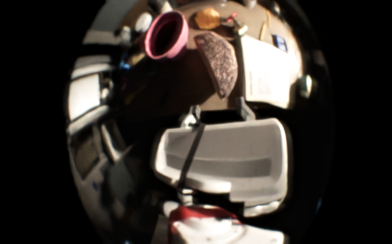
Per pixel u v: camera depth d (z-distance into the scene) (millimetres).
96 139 1321
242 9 164
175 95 317
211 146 93
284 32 128
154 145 1527
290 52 159
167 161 111
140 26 184
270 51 191
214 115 1220
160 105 322
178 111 335
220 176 75
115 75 361
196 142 97
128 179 1977
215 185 62
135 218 64
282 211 830
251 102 290
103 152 1404
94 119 757
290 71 198
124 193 1554
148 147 1575
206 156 90
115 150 836
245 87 264
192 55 266
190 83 298
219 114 1207
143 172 1946
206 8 190
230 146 83
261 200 51
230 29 215
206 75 284
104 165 1002
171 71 290
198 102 316
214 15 191
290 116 1004
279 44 172
